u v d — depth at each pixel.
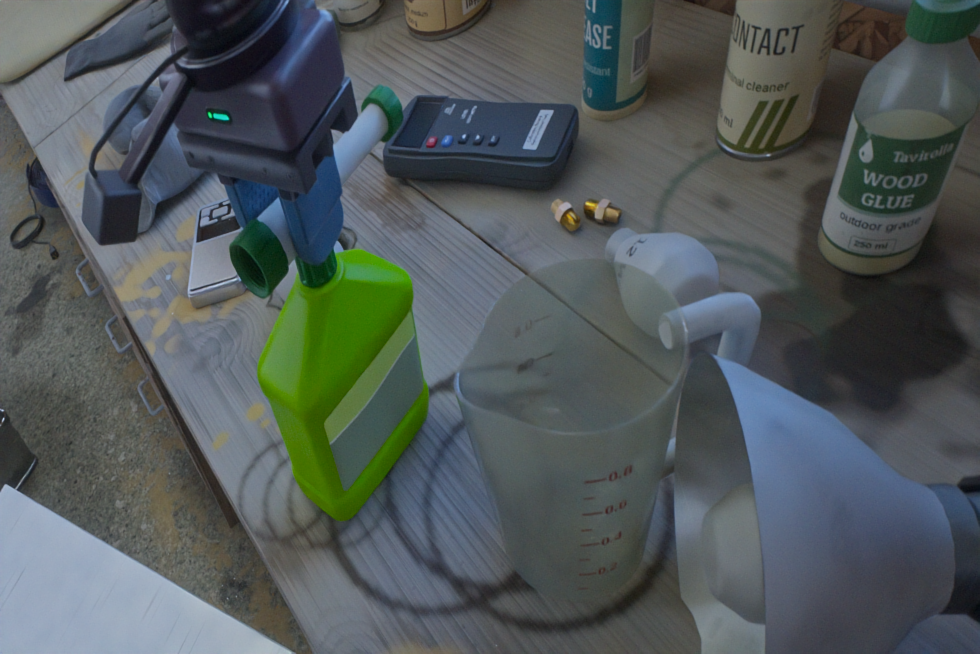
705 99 0.634
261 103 0.349
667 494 0.479
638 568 0.463
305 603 0.546
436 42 0.837
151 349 0.766
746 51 0.540
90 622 0.701
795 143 0.567
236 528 1.818
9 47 1.265
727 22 0.669
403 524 0.546
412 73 0.825
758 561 0.342
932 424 0.437
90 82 1.158
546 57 0.746
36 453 2.268
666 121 0.639
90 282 2.620
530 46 0.766
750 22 0.527
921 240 0.478
